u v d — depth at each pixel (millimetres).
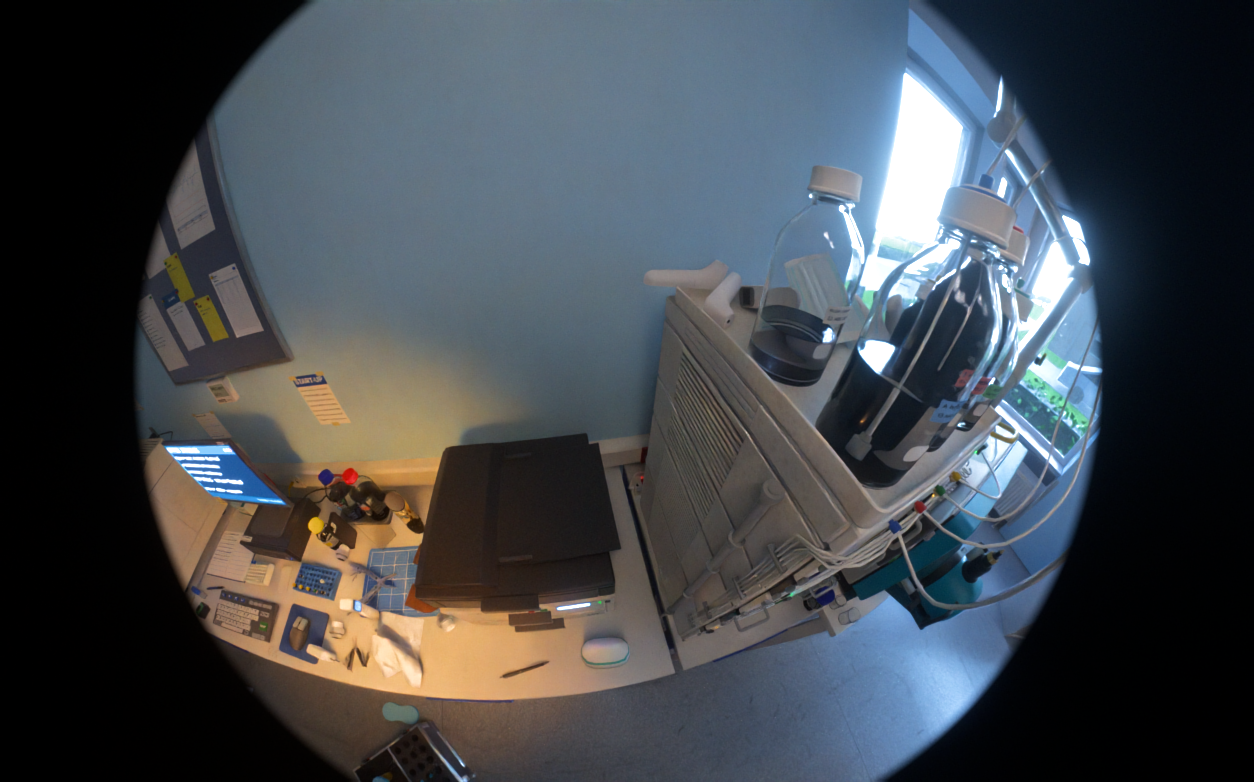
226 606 334
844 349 376
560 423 944
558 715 854
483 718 788
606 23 349
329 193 406
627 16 343
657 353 856
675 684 987
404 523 812
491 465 645
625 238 641
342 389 686
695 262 709
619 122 484
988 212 79
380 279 555
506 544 503
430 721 699
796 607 629
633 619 646
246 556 508
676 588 604
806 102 481
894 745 450
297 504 685
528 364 788
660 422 634
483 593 427
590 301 718
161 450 340
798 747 624
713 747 709
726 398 360
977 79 345
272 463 764
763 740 696
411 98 358
